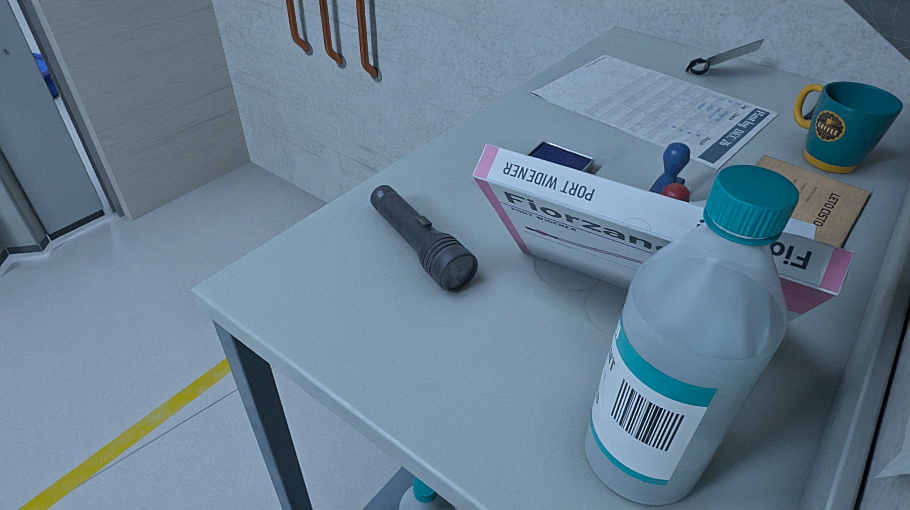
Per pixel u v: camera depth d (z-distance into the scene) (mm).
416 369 503
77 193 1919
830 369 512
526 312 556
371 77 1645
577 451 449
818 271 348
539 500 419
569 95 893
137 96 1878
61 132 1801
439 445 450
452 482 428
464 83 1453
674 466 377
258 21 1842
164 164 2055
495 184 418
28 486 1328
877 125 688
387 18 1500
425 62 1497
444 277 555
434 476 436
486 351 520
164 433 1435
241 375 630
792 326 549
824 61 957
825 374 508
